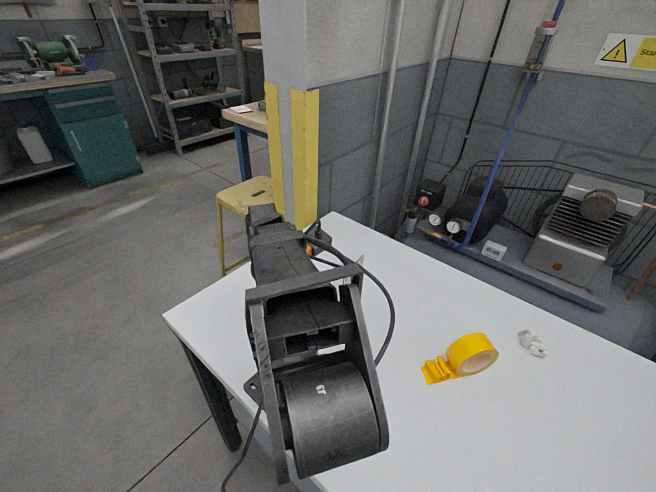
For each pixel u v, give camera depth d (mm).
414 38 1068
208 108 3633
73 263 1918
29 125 2579
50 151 2692
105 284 1787
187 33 3176
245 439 1181
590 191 948
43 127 2650
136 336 1523
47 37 2447
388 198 1472
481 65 1275
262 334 206
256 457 1136
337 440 200
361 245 912
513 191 1414
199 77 3449
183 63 3266
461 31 1266
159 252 2021
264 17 768
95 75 2312
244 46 3647
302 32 718
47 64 2329
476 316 716
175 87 3305
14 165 2460
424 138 1491
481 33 1226
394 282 796
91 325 1566
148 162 3091
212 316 696
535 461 491
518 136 1304
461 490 459
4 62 2319
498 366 618
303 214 1025
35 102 2475
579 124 1161
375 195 1253
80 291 1741
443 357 631
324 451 198
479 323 701
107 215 2339
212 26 3049
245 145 1663
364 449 207
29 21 2340
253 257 349
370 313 715
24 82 2078
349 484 461
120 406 1263
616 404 565
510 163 1369
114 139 2596
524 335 658
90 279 1815
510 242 1278
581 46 1065
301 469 197
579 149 1195
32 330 1533
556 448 506
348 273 231
